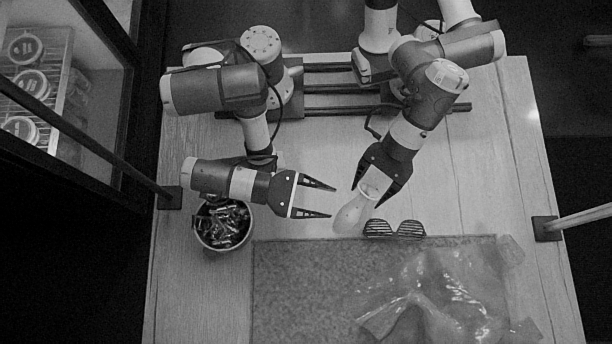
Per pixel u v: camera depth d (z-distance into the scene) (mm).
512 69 1115
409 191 1019
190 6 2241
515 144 1050
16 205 1521
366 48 859
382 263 965
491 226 989
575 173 1905
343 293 946
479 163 1037
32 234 1883
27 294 1803
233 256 981
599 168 1910
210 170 764
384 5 777
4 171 1128
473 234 980
